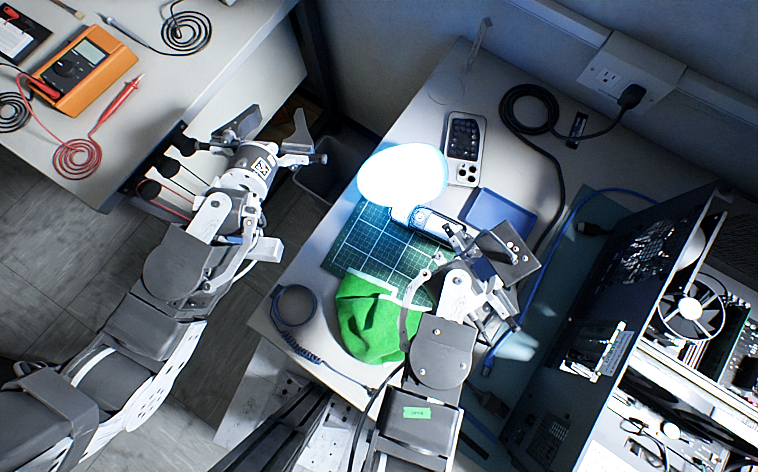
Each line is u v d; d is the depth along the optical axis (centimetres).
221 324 133.0
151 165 70.7
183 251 37.6
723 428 45.2
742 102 53.5
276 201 144.2
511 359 59.8
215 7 76.7
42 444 27.4
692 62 54.1
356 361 60.0
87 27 75.4
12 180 146.4
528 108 71.0
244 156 44.5
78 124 70.3
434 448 34.3
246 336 132.0
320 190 137.4
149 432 124.6
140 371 38.1
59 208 143.7
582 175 67.6
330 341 60.7
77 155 68.8
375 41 93.5
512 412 57.7
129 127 70.2
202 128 90.1
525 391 58.0
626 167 68.0
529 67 71.6
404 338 38.3
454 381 35.6
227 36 75.0
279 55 99.4
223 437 81.5
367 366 59.8
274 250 46.4
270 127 134.2
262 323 61.4
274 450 44.1
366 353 57.0
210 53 74.1
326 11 95.1
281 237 140.7
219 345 131.3
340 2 88.8
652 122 65.9
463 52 74.0
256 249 46.5
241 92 94.8
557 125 70.1
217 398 127.1
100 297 135.4
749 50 49.3
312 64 110.1
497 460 56.3
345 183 145.5
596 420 39.4
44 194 145.0
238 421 82.2
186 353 40.6
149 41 74.7
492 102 71.3
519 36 67.1
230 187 45.2
